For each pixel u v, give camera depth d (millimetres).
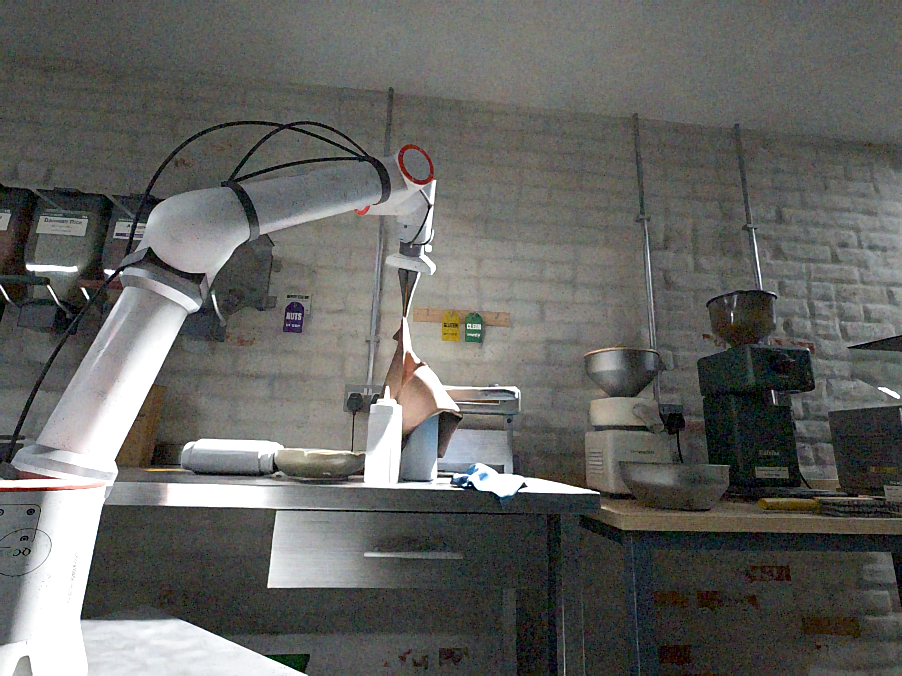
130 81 1679
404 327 1140
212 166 1635
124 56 1655
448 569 819
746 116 1850
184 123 1664
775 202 1854
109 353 638
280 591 1341
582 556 1460
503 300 1632
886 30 1463
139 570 1316
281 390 1476
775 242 1810
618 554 1466
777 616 1475
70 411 605
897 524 934
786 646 1456
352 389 1452
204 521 1363
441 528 834
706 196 1830
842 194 1904
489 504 841
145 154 1623
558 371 1589
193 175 1625
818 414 1653
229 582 1336
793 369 1278
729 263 1759
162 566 1327
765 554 1515
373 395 1455
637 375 1239
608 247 1727
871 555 1550
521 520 852
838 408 1667
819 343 1722
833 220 1862
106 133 1620
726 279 1744
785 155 1917
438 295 1615
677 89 1725
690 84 1700
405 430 1018
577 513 854
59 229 1214
